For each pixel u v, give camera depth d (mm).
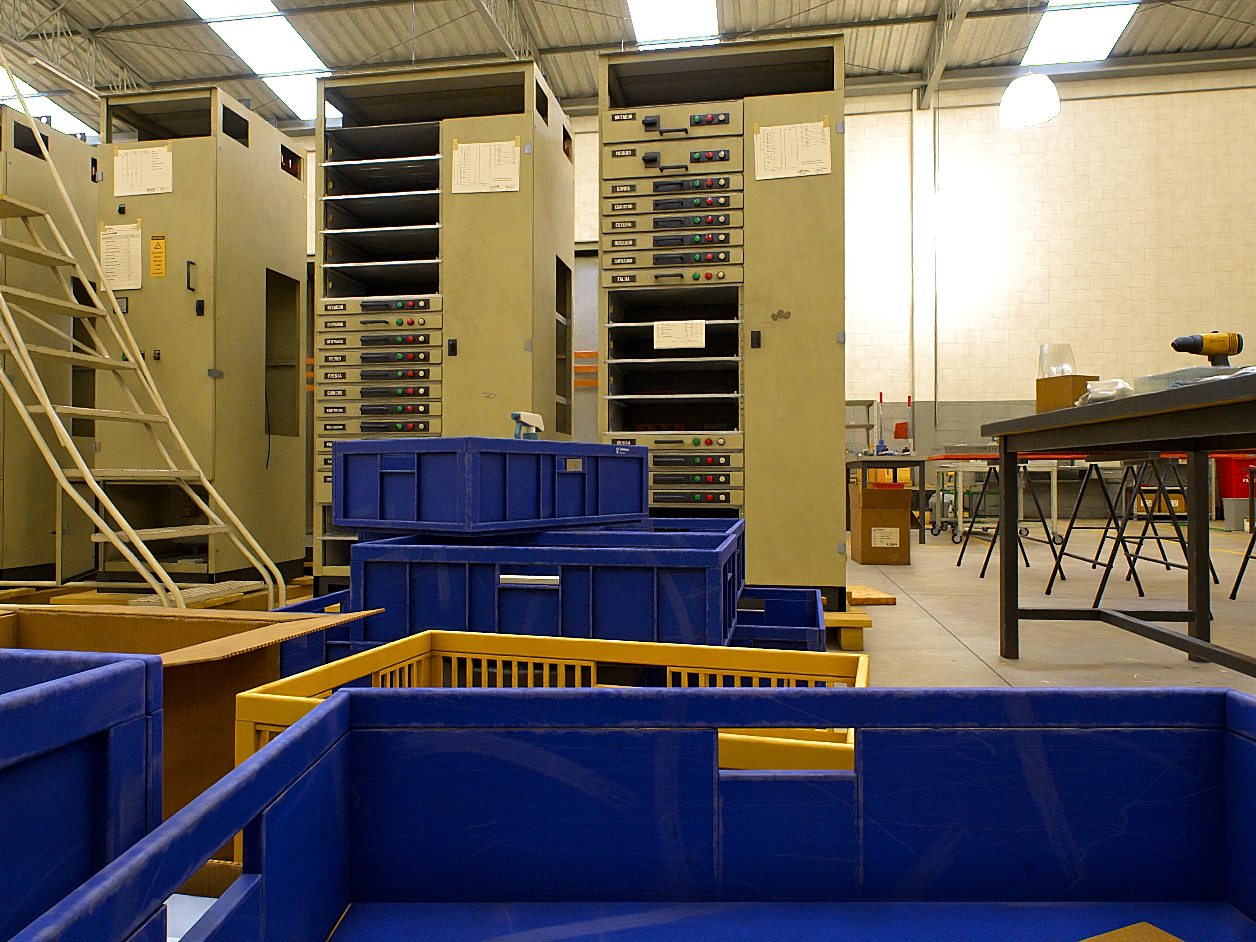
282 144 4496
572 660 1087
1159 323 13563
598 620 1259
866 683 863
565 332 4479
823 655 999
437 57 13938
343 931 538
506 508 1538
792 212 3504
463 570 1298
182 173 3972
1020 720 580
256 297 4265
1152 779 580
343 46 13779
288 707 795
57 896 352
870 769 580
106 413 3340
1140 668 2996
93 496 3986
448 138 3757
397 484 1572
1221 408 1833
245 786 415
